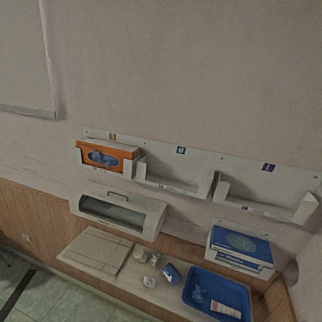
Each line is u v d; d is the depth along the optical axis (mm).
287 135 499
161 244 864
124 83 598
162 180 681
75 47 603
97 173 822
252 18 423
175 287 732
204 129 571
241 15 427
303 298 554
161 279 757
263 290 762
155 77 555
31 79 697
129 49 547
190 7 454
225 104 520
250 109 503
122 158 645
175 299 691
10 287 1365
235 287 742
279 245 654
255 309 805
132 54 550
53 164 904
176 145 623
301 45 413
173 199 733
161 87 562
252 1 411
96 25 550
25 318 1202
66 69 650
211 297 708
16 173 1054
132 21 512
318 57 412
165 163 669
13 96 768
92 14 541
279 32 417
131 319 1249
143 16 497
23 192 1104
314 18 389
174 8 466
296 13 395
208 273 774
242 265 611
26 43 637
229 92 503
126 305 1269
